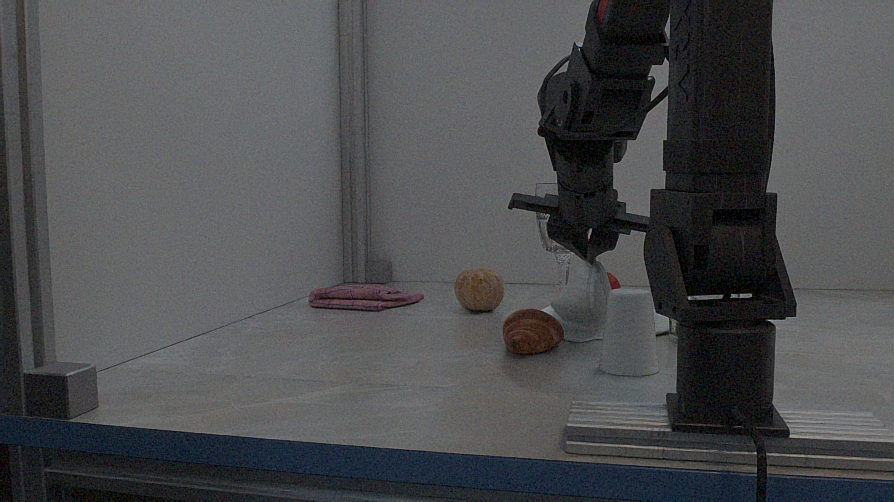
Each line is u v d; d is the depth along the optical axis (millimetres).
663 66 1233
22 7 568
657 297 493
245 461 530
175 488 558
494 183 1315
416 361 751
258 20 1024
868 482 436
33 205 582
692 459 471
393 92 1342
